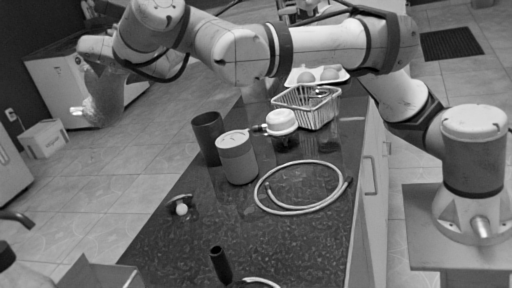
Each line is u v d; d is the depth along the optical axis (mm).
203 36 475
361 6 534
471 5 4840
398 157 2516
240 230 819
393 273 1767
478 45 3752
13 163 3215
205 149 1047
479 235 599
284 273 692
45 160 3885
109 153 3658
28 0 4228
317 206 814
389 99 660
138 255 829
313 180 909
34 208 3094
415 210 744
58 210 2975
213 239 815
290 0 5580
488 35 3921
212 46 433
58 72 3951
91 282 716
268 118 1028
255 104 1381
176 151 3359
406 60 514
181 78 5190
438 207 679
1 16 3934
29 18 4226
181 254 799
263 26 455
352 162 934
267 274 699
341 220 773
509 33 3836
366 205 1164
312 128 1121
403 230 1973
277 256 731
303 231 772
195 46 504
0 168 3111
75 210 2914
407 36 496
